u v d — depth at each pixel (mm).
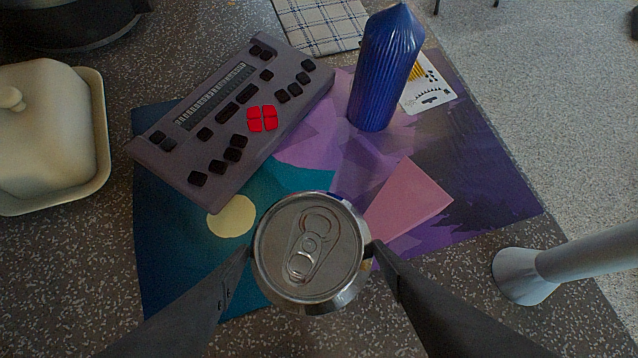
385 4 528
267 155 379
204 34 473
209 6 500
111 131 393
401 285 123
